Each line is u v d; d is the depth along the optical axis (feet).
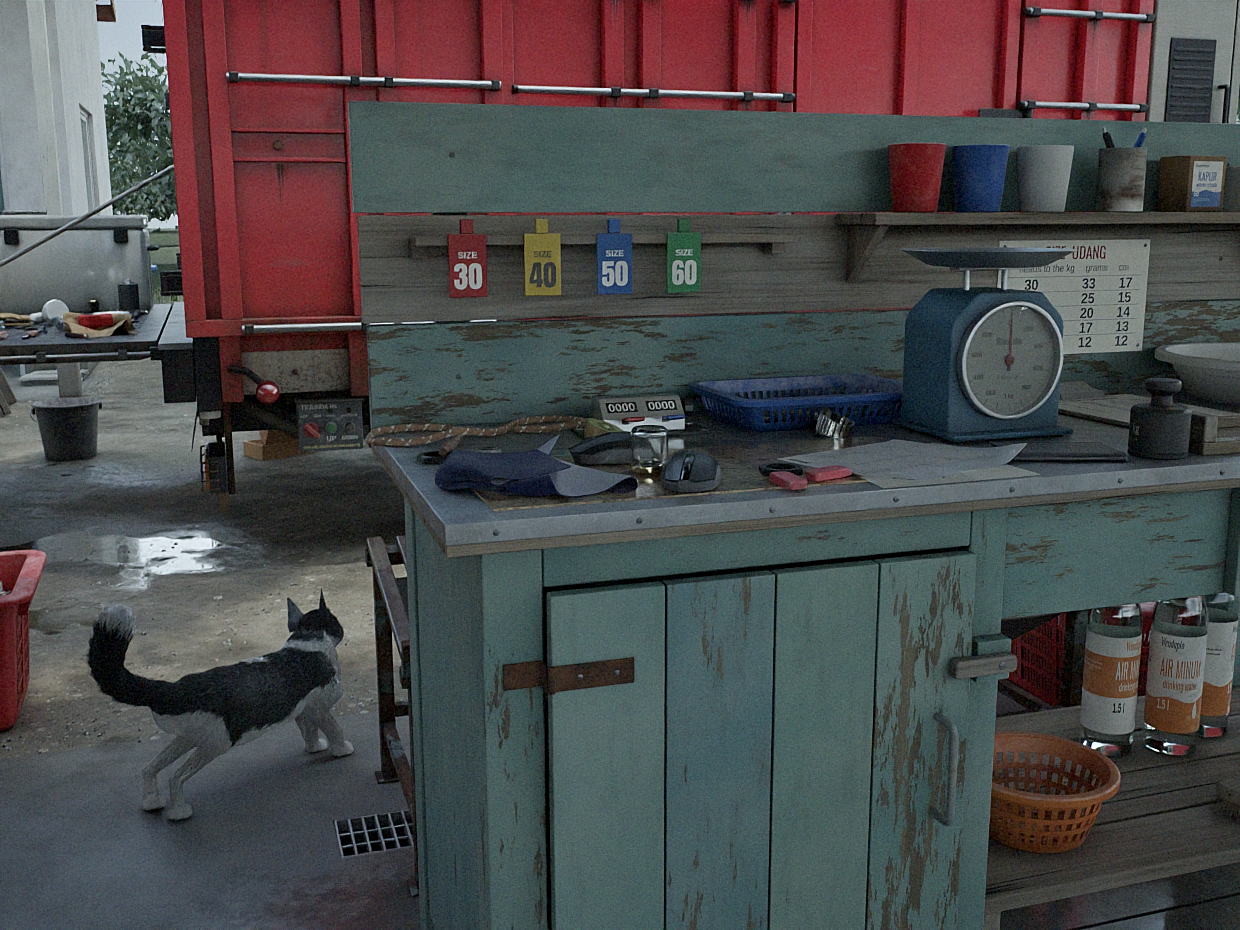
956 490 4.547
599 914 4.431
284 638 10.934
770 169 6.115
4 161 27.960
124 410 23.914
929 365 5.478
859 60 14.298
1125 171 6.413
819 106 14.245
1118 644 6.294
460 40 12.528
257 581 12.649
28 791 8.028
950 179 6.441
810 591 4.463
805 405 5.631
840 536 4.545
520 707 4.265
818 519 4.390
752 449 5.179
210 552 13.750
